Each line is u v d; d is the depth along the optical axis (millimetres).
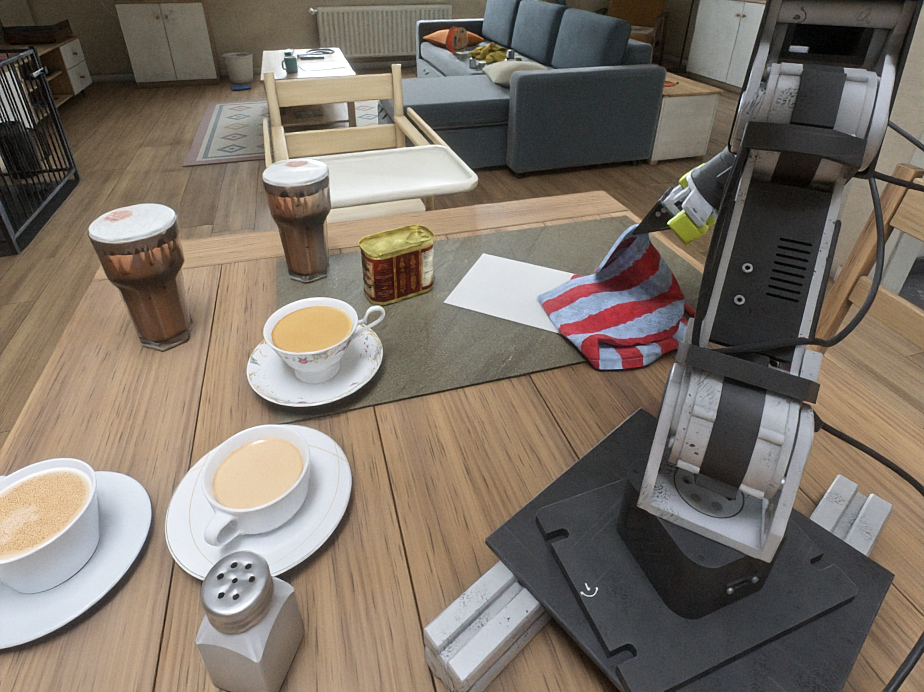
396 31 5681
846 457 526
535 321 707
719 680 326
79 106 4471
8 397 1600
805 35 433
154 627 392
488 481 500
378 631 390
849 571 383
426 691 359
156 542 447
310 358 555
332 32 5505
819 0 343
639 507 366
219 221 2625
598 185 3046
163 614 399
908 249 1959
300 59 4006
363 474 506
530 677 366
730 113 4386
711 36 5143
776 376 303
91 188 2971
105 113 4290
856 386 611
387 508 475
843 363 1750
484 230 941
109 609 402
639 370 632
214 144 3615
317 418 565
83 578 416
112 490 478
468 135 3019
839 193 333
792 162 338
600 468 458
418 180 1086
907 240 1932
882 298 900
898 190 872
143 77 4970
